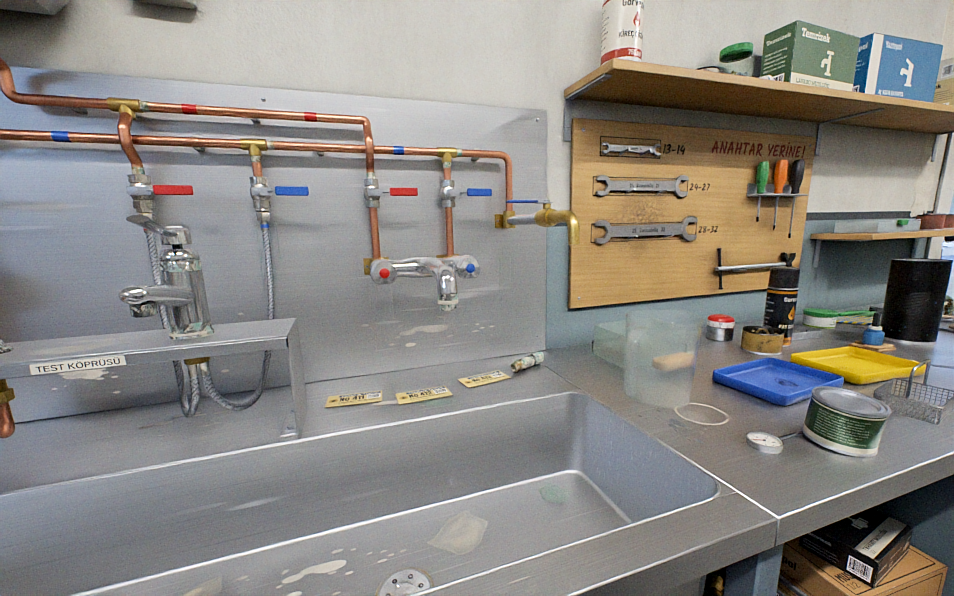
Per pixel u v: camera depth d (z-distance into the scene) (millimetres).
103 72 613
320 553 562
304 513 586
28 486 480
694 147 999
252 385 756
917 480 481
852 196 1254
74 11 590
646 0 897
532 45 829
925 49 1089
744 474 468
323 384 781
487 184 840
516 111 833
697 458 502
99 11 600
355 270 782
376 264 642
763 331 938
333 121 697
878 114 1073
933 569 894
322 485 589
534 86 846
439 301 551
